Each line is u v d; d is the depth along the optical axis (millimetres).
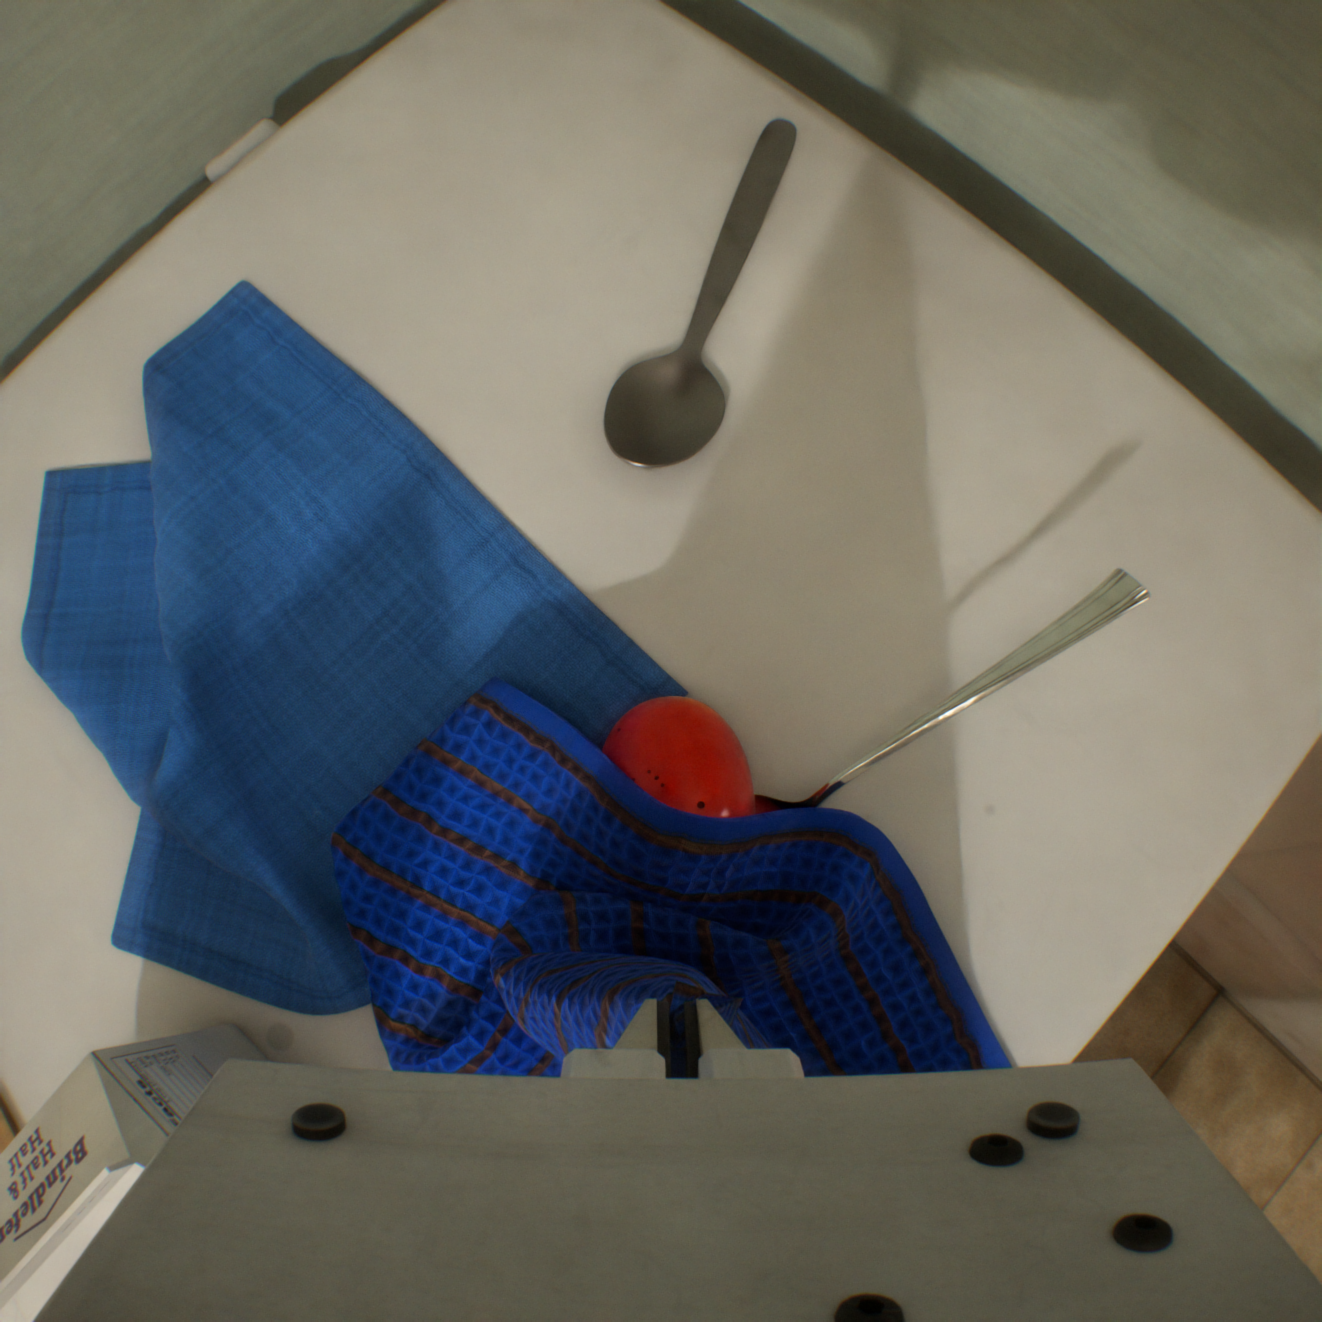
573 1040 272
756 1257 98
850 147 463
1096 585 420
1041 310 445
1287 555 422
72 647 411
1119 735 407
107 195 509
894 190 458
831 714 410
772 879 371
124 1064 289
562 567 423
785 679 413
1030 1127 119
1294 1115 1158
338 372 441
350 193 462
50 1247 238
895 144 535
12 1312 241
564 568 423
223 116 532
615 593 421
